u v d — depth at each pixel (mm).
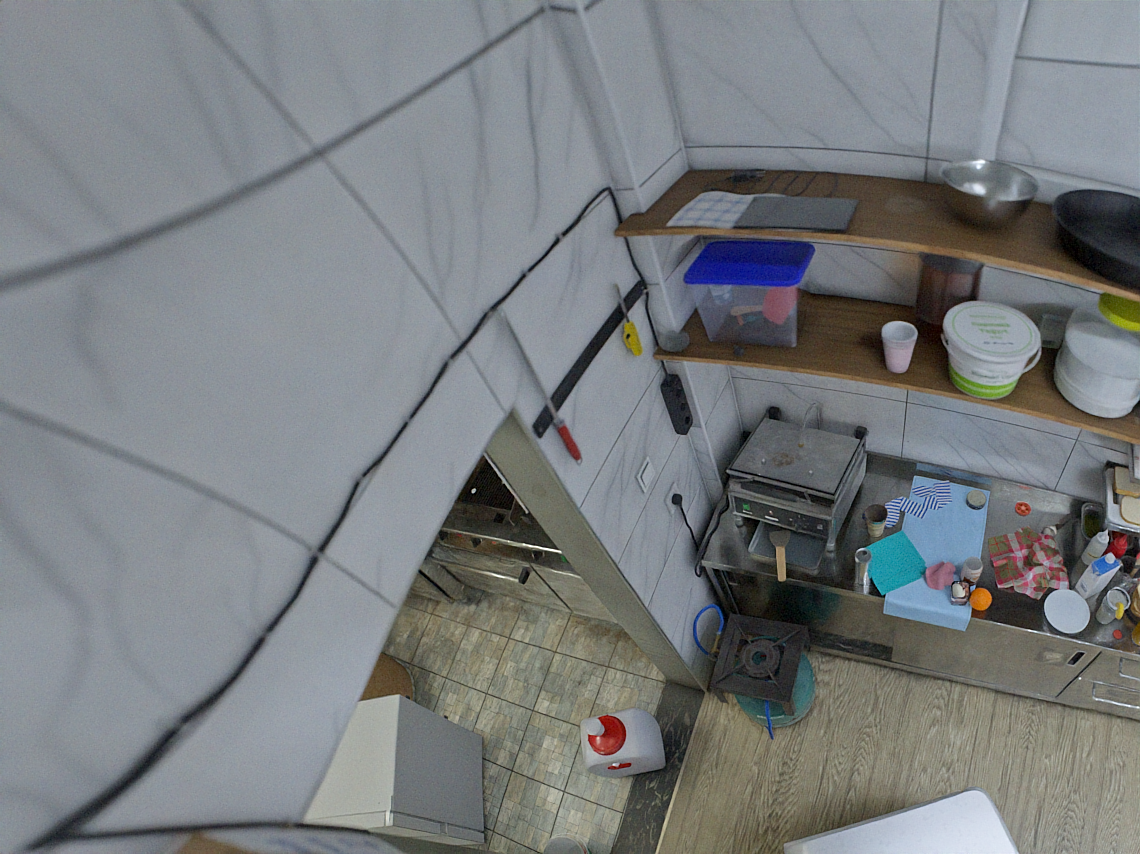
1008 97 987
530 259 937
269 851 573
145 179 493
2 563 465
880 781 2634
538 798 2592
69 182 467
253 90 543
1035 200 1146
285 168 564
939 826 1626
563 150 909
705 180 1204
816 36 928
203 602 562
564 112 885
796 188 1160
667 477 1890
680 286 1452
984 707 2764
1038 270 1016
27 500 467
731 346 1495
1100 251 928
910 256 1403
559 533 1577
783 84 1014
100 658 512
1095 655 2099
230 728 609
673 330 1511
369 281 652
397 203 662
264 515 598
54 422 469
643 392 1579
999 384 1345
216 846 595
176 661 554
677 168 1200
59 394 469
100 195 477
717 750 2697
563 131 895
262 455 584
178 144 507
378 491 764
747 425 2244
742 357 1474
